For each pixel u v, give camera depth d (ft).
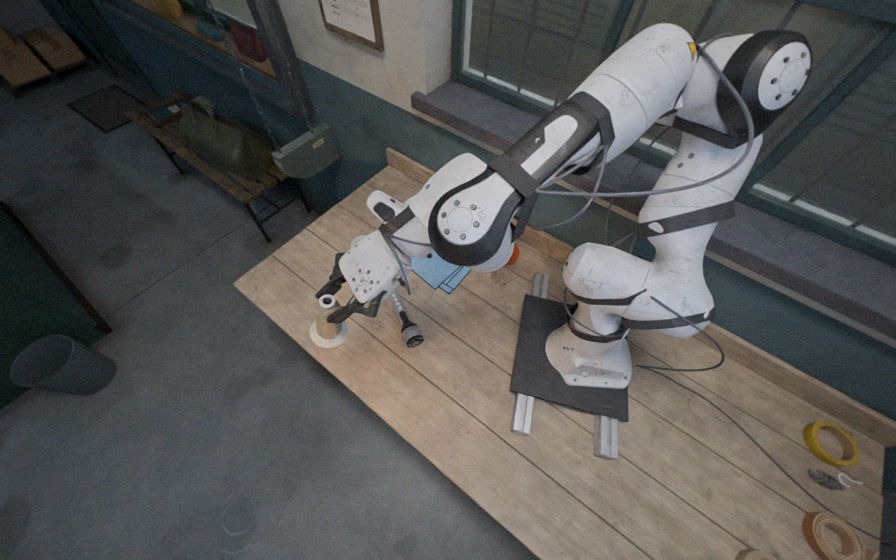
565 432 2.756
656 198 1.806
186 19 5.824
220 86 6.298
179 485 4.924
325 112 4.667
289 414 5.459
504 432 2.750
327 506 4.814
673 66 1.346
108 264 6.946
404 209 1.628
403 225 1.655
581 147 1.308
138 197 7.955
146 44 7.222
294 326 3.220
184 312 6.394
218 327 6.241
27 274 5.410
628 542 2.383
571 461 2.646
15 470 4.997
